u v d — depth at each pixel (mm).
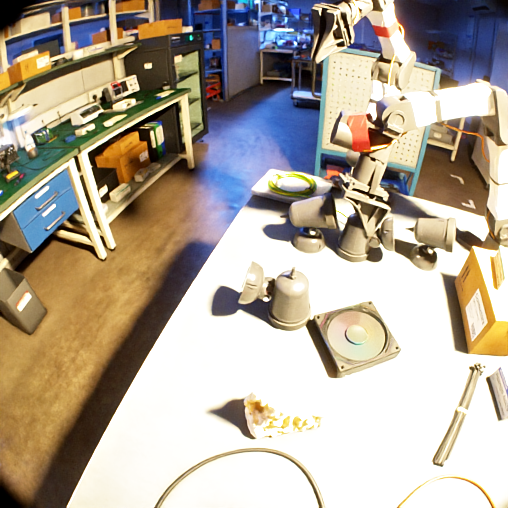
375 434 396
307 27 8119
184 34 2116
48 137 1452
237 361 497
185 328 543
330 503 320
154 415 417
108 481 323
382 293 607
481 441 355
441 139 2966
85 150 1400
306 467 364
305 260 677
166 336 529
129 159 2130
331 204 613
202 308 578
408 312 569
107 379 1222
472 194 2530
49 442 936
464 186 2639
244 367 489
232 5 3999
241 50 4405
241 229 755
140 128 2240
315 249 690
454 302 583
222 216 2134
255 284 498
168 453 373
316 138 3264
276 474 357
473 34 3895
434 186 2575
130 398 434
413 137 1711
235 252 694
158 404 432
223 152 2943
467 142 3767
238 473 357
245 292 498
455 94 434
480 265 510
